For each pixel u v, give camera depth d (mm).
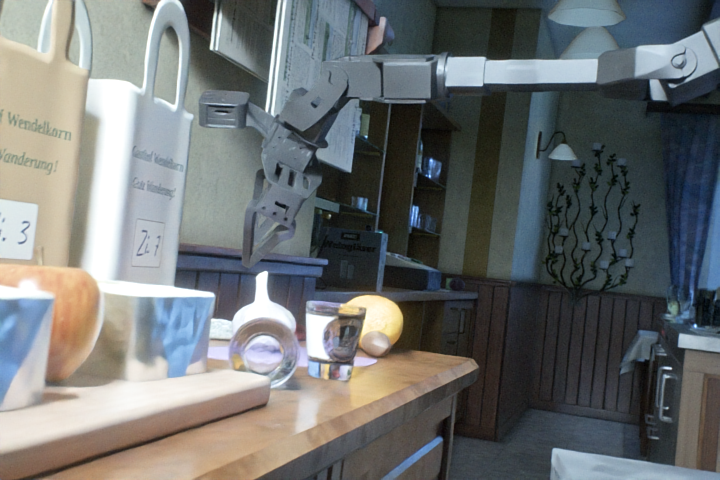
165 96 1546
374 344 1048
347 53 1752
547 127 7592
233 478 449
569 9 4375
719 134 7717
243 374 645
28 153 838
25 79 826
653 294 7963
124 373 560
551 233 8213
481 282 6340
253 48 1594
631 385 7958
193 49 1625
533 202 7192
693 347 2955
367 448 762
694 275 7707
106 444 442
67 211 891
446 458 1136
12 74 811
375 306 1100
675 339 3151
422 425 972
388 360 1038
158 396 516
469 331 6227
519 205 6366
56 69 863
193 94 1640
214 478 434
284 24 1440
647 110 7824
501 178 6369
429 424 1008
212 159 1738
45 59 848
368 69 953
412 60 916
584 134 8181
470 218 6412
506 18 6417
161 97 1534
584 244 7841
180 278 1621
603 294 8042
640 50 846
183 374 603
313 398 694
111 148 950
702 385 2964
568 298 8130
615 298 8026
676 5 6029
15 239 833
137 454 454
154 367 570
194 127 1656
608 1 4153
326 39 1631
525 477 5260
